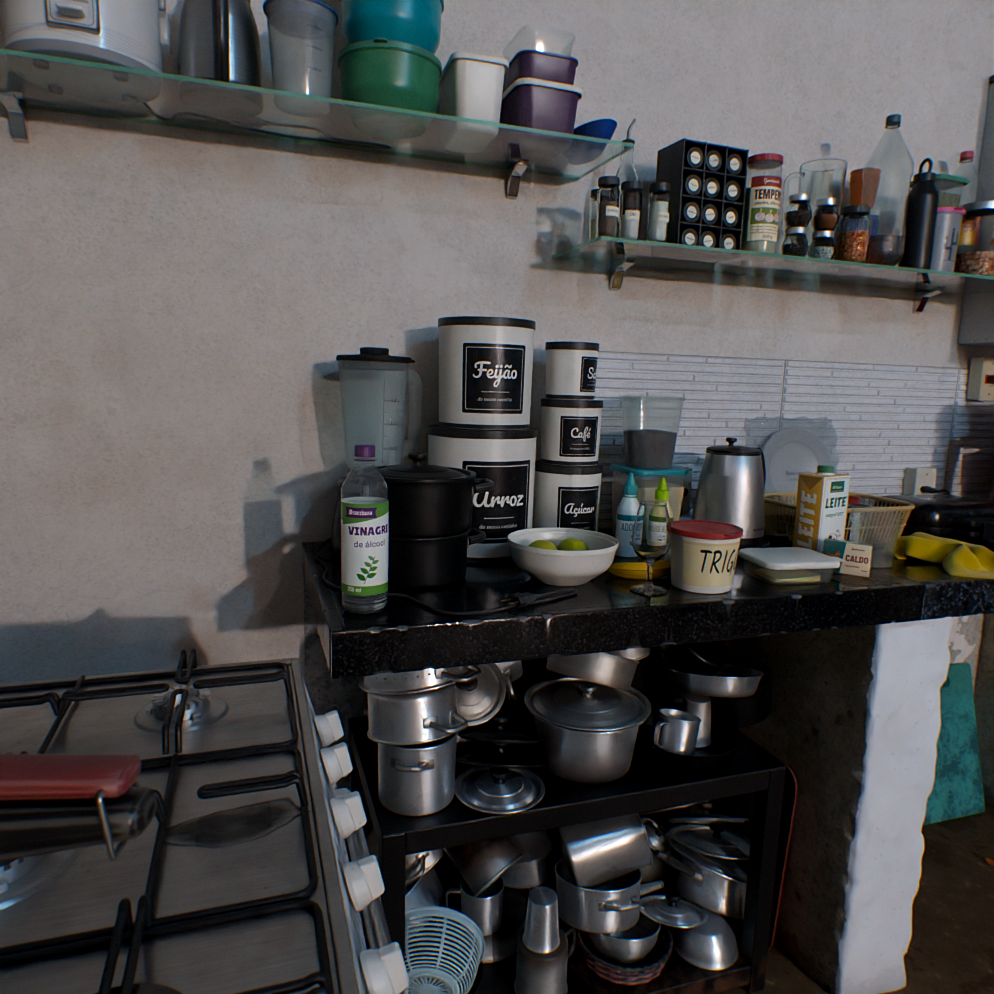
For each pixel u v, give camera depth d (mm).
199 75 1204
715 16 1682
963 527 1732
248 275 1453
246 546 1535
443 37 1499
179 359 1437
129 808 310
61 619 1444
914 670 1427
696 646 1567
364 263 1520
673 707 1637
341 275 1510
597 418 1546
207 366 1456
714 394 1833
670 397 1793
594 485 1556
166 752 723
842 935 1503
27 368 1358
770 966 1613
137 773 320
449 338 1415
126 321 1397
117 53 1130
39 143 1309
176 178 1386
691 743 1446
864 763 1437
